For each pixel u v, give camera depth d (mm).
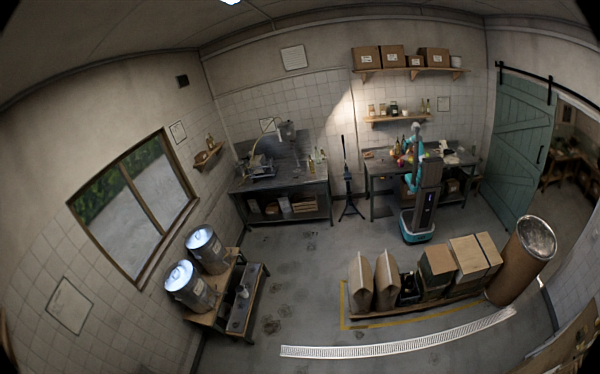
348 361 1475
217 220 2648
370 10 1828
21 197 383
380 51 1945
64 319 496
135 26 804
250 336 1884
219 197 2766
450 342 1258
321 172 2741
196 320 1583
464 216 2462
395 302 1765
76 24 330
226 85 2624
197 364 1581
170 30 1223
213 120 2753
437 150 2312
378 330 1663
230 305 2078
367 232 2801
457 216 2513
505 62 1389
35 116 453
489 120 2177
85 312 695
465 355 1064
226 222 2861
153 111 1649
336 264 2495
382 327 1676
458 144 2564
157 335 1269
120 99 1233
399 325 1632
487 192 2469
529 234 994
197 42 2006
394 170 2399
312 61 2341
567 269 622
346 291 2147
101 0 329
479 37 1599
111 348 768
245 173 3198
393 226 2758
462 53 1843
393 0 1589
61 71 561
